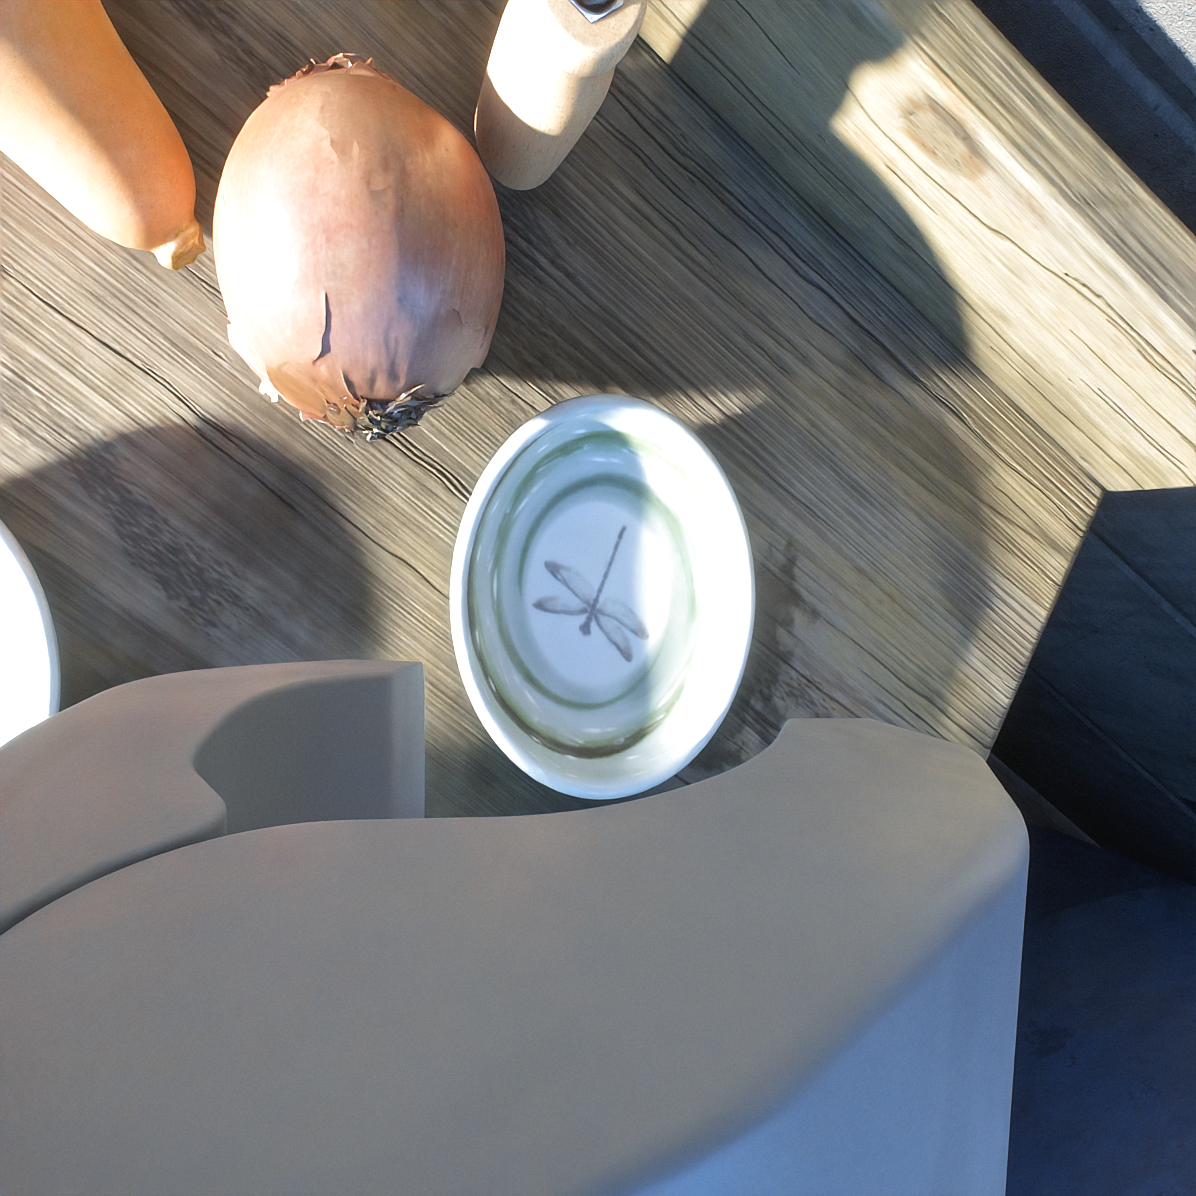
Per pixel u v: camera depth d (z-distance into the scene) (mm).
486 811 353
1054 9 335
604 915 76
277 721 120
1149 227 305
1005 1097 100
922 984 76
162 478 327
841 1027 67
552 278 355
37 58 279
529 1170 54
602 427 342
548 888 79
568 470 347
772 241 374
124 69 296
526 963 70
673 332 366
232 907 75
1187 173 355
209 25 328
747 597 349
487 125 316
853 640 385
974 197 317
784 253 375
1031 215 308
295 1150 55
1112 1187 460
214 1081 59
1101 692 796
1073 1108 501
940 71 289
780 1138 62
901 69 293
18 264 317
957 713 396
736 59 335
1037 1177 486
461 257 282
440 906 76
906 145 317
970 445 394
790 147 354
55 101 284
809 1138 64
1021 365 373
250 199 272
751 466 374
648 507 355
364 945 71
